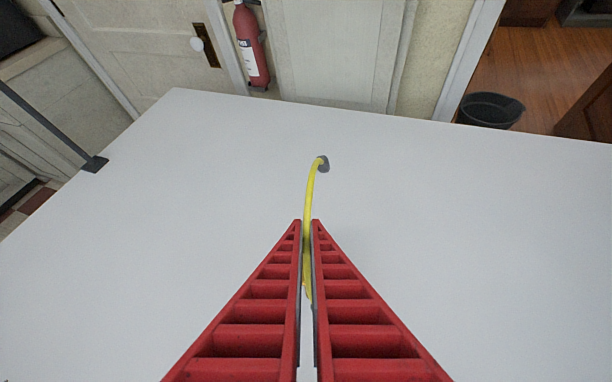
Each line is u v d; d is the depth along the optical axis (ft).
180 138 2.719
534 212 1.764
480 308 1.455
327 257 0.353
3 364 1.569
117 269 1.870
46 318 1.711
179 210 2.134
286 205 2.039
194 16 3.002
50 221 2.226
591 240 1.609
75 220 2.200
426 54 2.450
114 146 2.768
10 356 1.592
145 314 1.652
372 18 2.121
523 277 1.526
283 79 2.931
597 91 4.526
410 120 2.473
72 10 3.596
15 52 3.865
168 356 1.491
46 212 2.296
